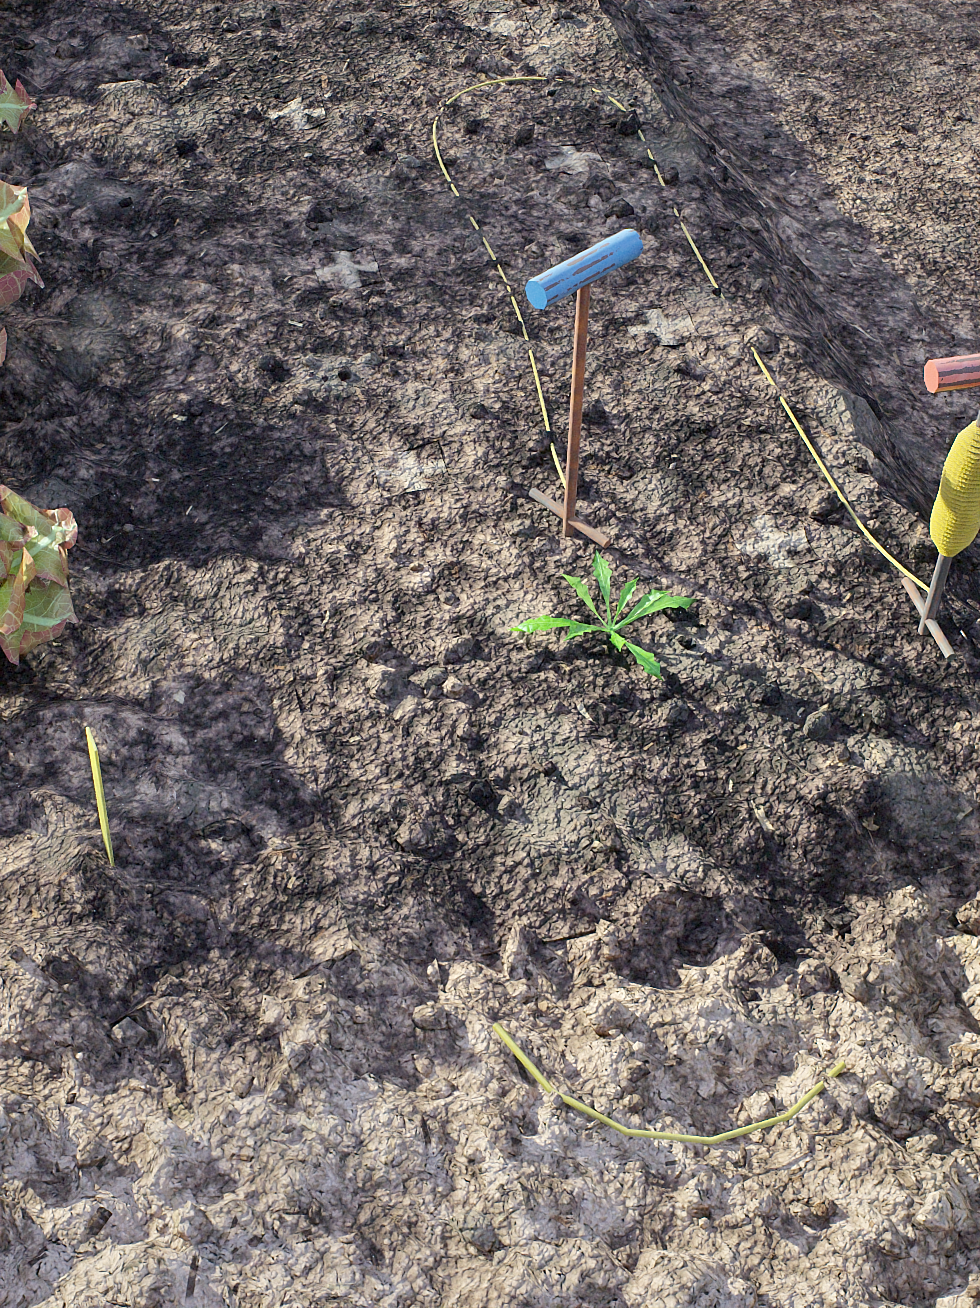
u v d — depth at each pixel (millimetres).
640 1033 886
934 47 1814
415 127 1504
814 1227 814
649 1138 851
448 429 1208
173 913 939
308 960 904
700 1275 774
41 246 1368
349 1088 854
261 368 1253
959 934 937
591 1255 783
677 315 1309
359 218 1399
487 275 1343
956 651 1066
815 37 1828
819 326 1382
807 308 1392
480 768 1000
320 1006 878
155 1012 889
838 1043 897
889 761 1001
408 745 1009
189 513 1160
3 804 1003
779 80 1760
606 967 921
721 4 1883
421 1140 832
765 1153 849
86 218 1410
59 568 1049
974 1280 798
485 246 1375
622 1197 826
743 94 1735
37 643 1021
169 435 1218
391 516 1146
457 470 1181
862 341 1437
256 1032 884
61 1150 849
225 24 1623
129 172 1457
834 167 1643
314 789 985
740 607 1091
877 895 962
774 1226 809
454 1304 783
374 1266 802
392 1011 897
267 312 1301
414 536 1131
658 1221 822
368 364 1260
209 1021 878
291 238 1380
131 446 1222
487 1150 825
